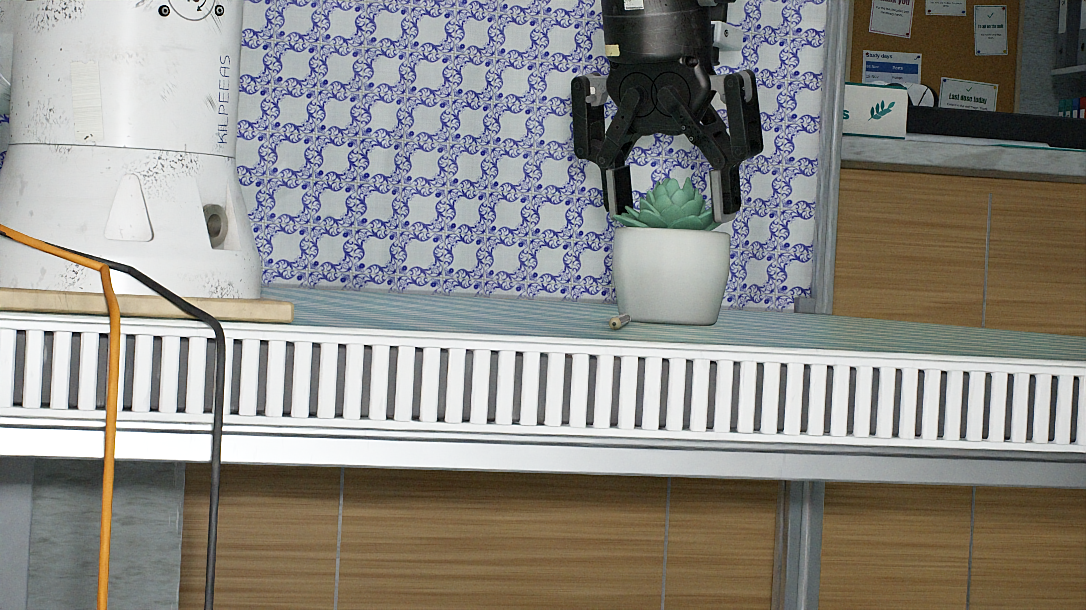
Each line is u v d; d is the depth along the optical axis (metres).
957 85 7.737
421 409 1.101
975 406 1.173
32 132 1.138
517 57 2.497
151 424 1.116
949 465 1.214
